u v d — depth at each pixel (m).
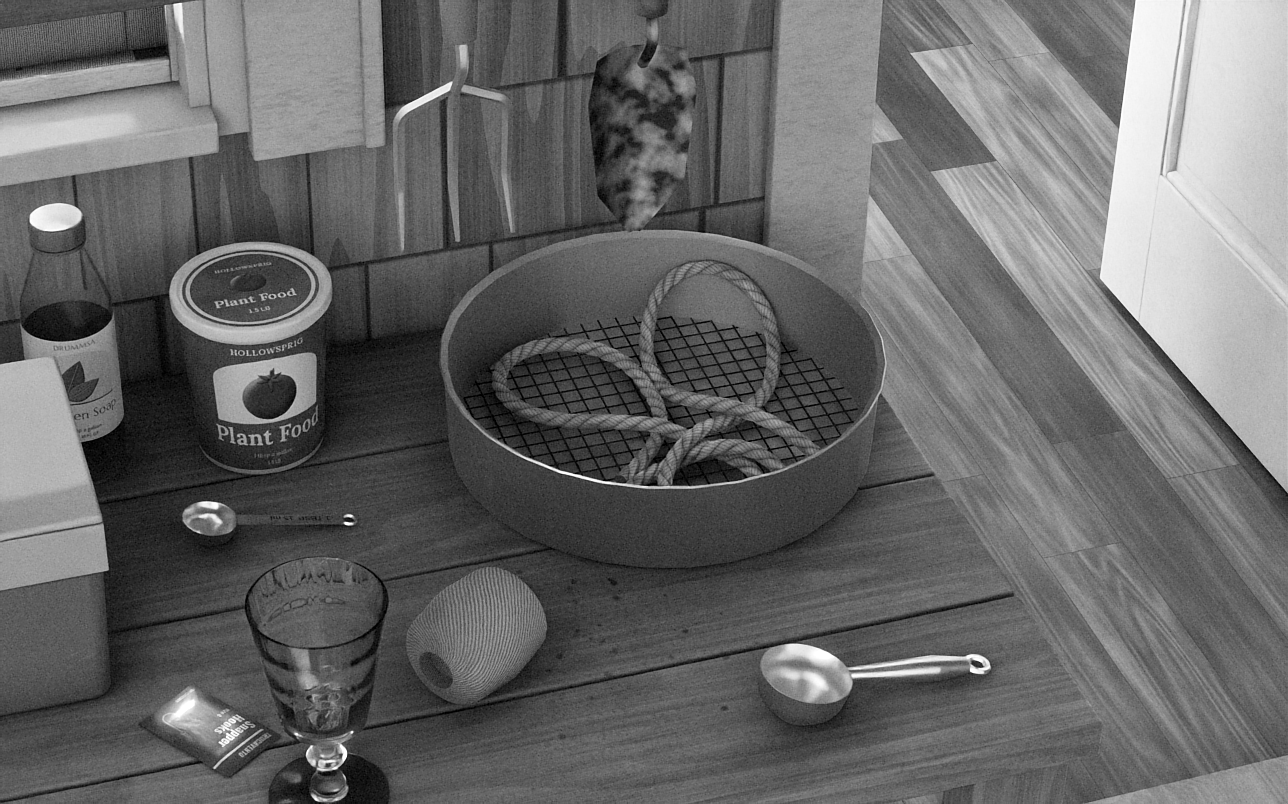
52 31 2.050
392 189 2.178
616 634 1.964
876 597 2.000
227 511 2.039
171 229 2.136
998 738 1.887
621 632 1.966
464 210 2.209
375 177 2.167
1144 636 3.319
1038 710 1.909
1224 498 3.530
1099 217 4.038
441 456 2.120
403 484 2.093
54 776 1.840
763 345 2.231
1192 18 3.535
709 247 2.222
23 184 2.074
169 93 2.088
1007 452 3.597
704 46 2.193
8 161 2.019
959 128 4.225
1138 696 3.236
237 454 2.084
